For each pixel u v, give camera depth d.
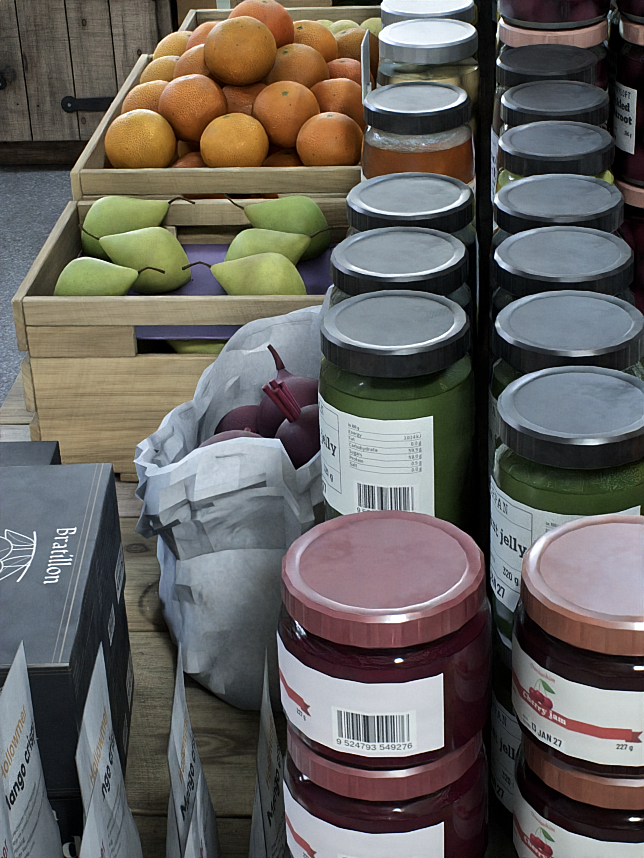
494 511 0.710
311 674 0.612
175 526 1.265
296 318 1.529
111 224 1.721
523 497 0.686
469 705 0.621
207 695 1.369
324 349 0.764
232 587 1.287
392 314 0.774
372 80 1.994
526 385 0.709
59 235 1.725
